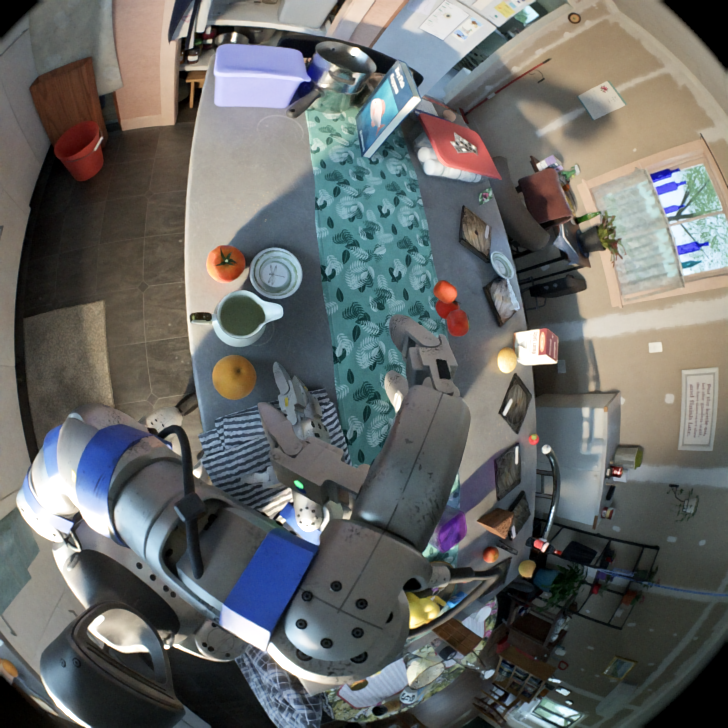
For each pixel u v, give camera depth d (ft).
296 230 1.734
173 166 3.895
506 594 6.470
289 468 0.462
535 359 2.414
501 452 2.438
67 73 1.170
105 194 3.334
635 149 3.356
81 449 0.361
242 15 2.203
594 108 3.789
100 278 3.365
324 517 1.007
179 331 3.937
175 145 3.888
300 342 1.699
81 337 3.184
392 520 0.345
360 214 1.947
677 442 3.644
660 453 4.076
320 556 0.304
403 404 0.467
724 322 2.397
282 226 1.695
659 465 4.055
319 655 0.200
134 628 0.443
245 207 1.596
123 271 3.550
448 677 2.740
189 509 0.307
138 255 3.664
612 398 4.976
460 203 2.461
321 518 0.996
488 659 6.941
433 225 2.257
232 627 0.225
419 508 0.352
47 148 2.208
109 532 0.310
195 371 1.433
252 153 1.625
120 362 3.490
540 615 6.545
